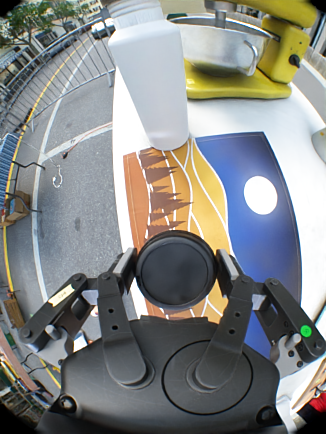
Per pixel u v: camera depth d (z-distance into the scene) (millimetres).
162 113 147
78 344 963
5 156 705
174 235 101
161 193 218
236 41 94
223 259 96
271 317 57
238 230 193
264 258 180
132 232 215
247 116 222
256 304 65
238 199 200
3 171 702
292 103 212
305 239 172
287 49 83
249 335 159
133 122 254
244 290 63
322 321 120
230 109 229
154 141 208
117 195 232
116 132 256
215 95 220
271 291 58
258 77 200
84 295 71
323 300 138
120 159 242
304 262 166
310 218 175
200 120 233
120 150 246
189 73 222
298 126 202
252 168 203
